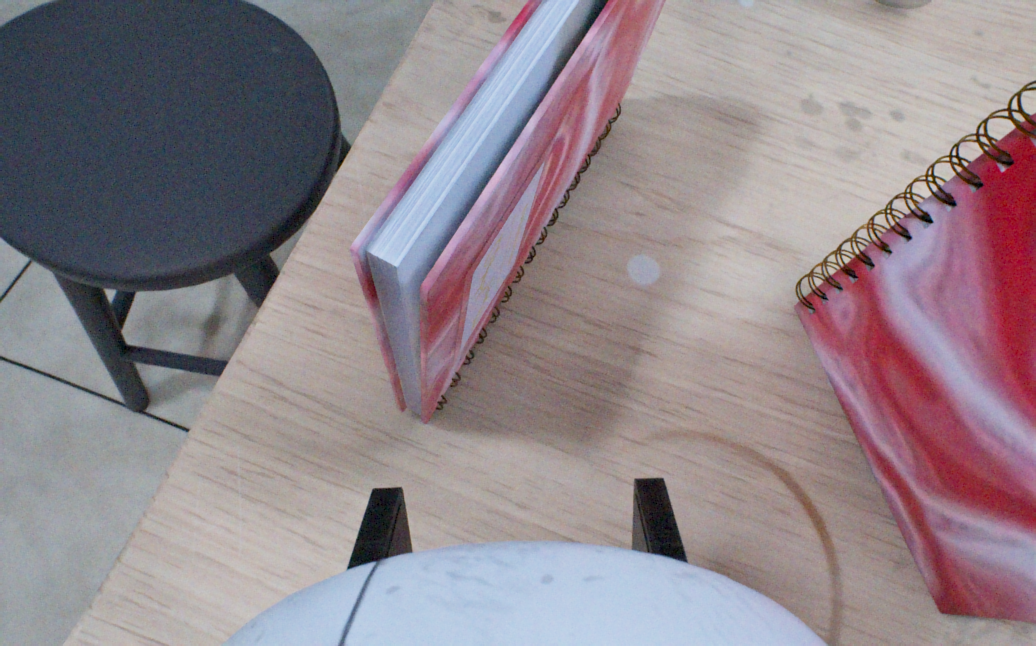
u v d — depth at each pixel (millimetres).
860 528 229
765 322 252
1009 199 162
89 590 839
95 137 550
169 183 543
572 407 233
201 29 594
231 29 597
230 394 222
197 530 207
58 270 515
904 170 282
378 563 67
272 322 232
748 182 272
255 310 980
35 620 825
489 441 226
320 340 231
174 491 210
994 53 308
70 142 546
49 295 956
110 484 882
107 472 886
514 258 202
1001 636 223
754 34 298
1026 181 157
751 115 283
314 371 227
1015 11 317
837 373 241
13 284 958
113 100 563
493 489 221
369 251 115
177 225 531
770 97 287
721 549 222
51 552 849
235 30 597
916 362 203
